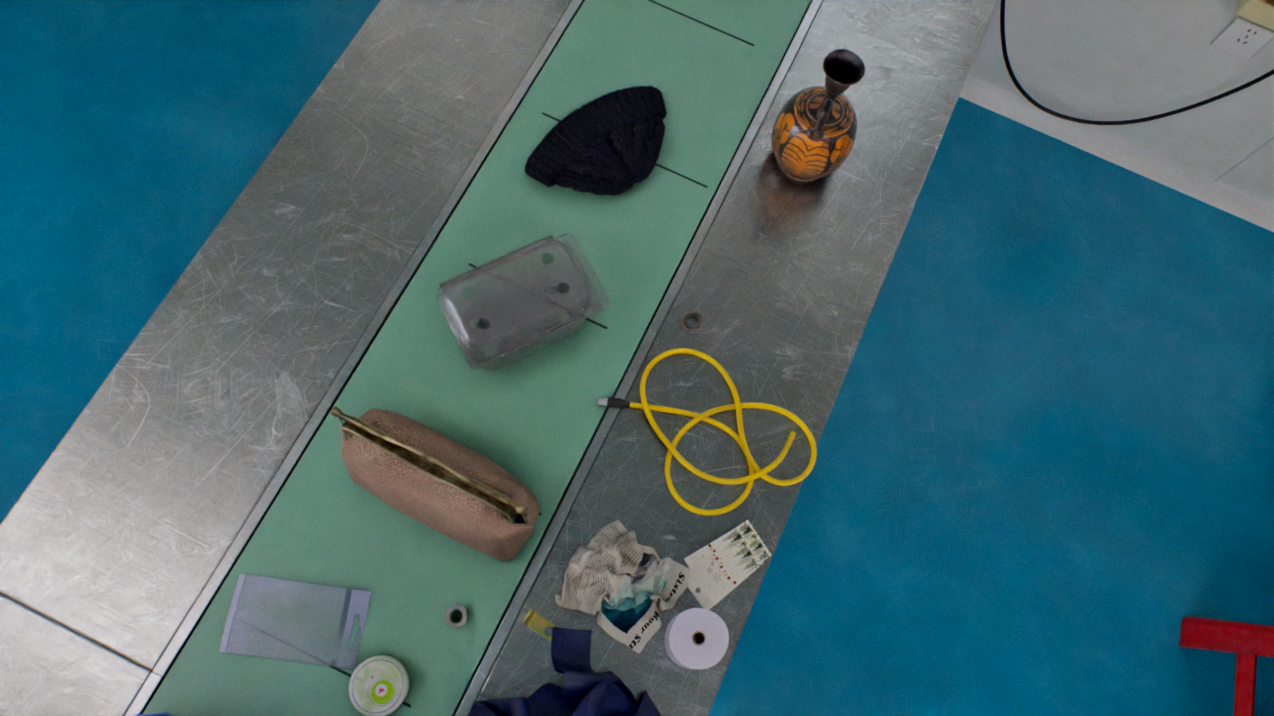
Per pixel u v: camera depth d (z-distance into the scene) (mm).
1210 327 2086
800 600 1805
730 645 1025
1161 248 2147
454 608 1003
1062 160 2208
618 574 1031
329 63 2134
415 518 984
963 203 2145
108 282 1910
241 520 1028
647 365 1130
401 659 993
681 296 1165
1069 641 1820
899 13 1348
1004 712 1764
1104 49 1990
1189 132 2087
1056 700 1780
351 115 1215
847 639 1787
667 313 1159
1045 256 2114
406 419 954
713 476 1083
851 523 1865
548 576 1035
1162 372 2038
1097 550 1888
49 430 1798
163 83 2080
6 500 1747
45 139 2009
